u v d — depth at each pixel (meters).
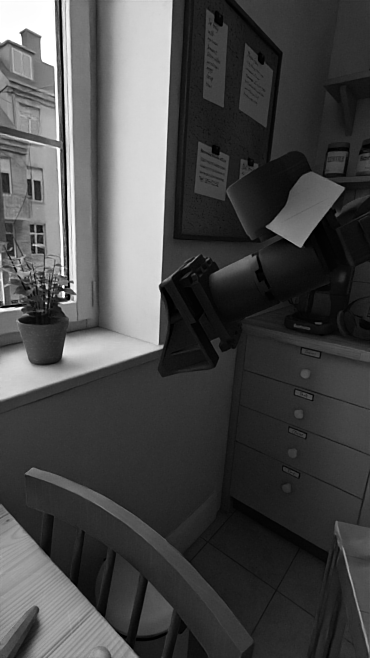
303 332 1.228
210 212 1.034
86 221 1.008
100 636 0.416
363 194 1.502
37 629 0.419
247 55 1.009
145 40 0.840
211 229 1.056
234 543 1.418
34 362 0.806
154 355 0.953
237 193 0.306
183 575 0.389
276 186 0.292
